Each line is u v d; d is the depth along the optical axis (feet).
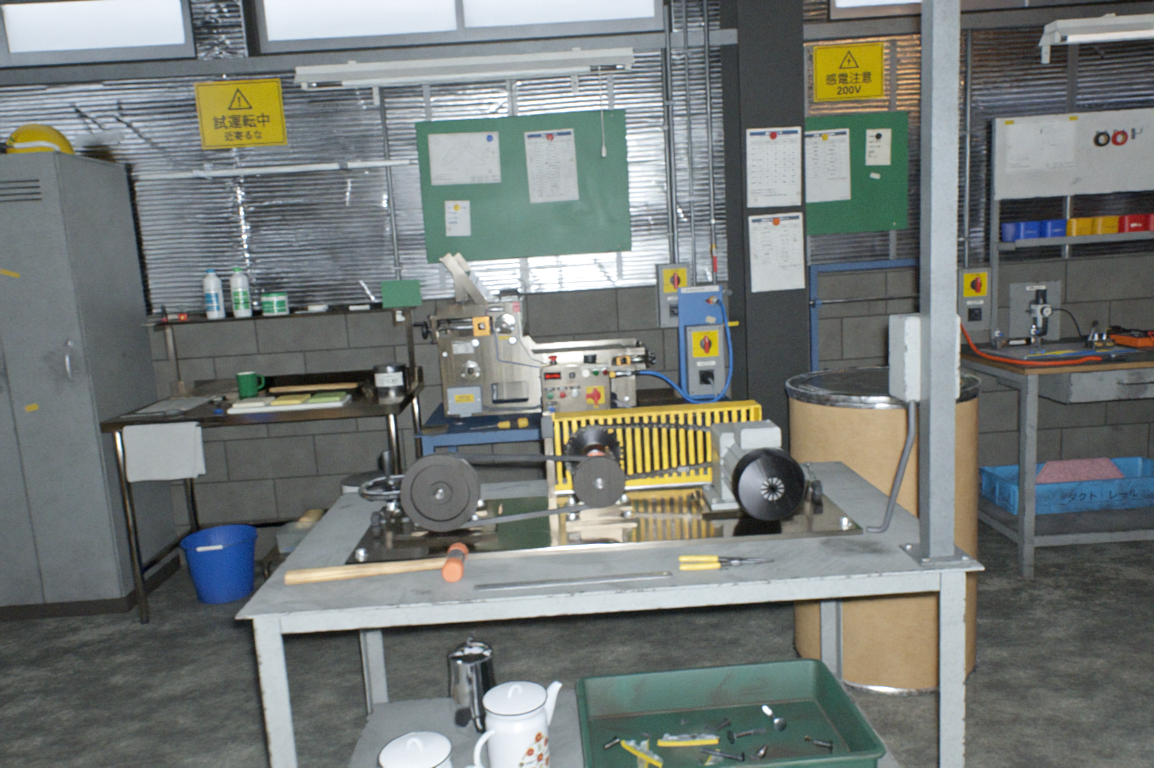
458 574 4.872
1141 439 13.336
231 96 12.260
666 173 12.495
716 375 11.323
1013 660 8.892
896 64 12.376
